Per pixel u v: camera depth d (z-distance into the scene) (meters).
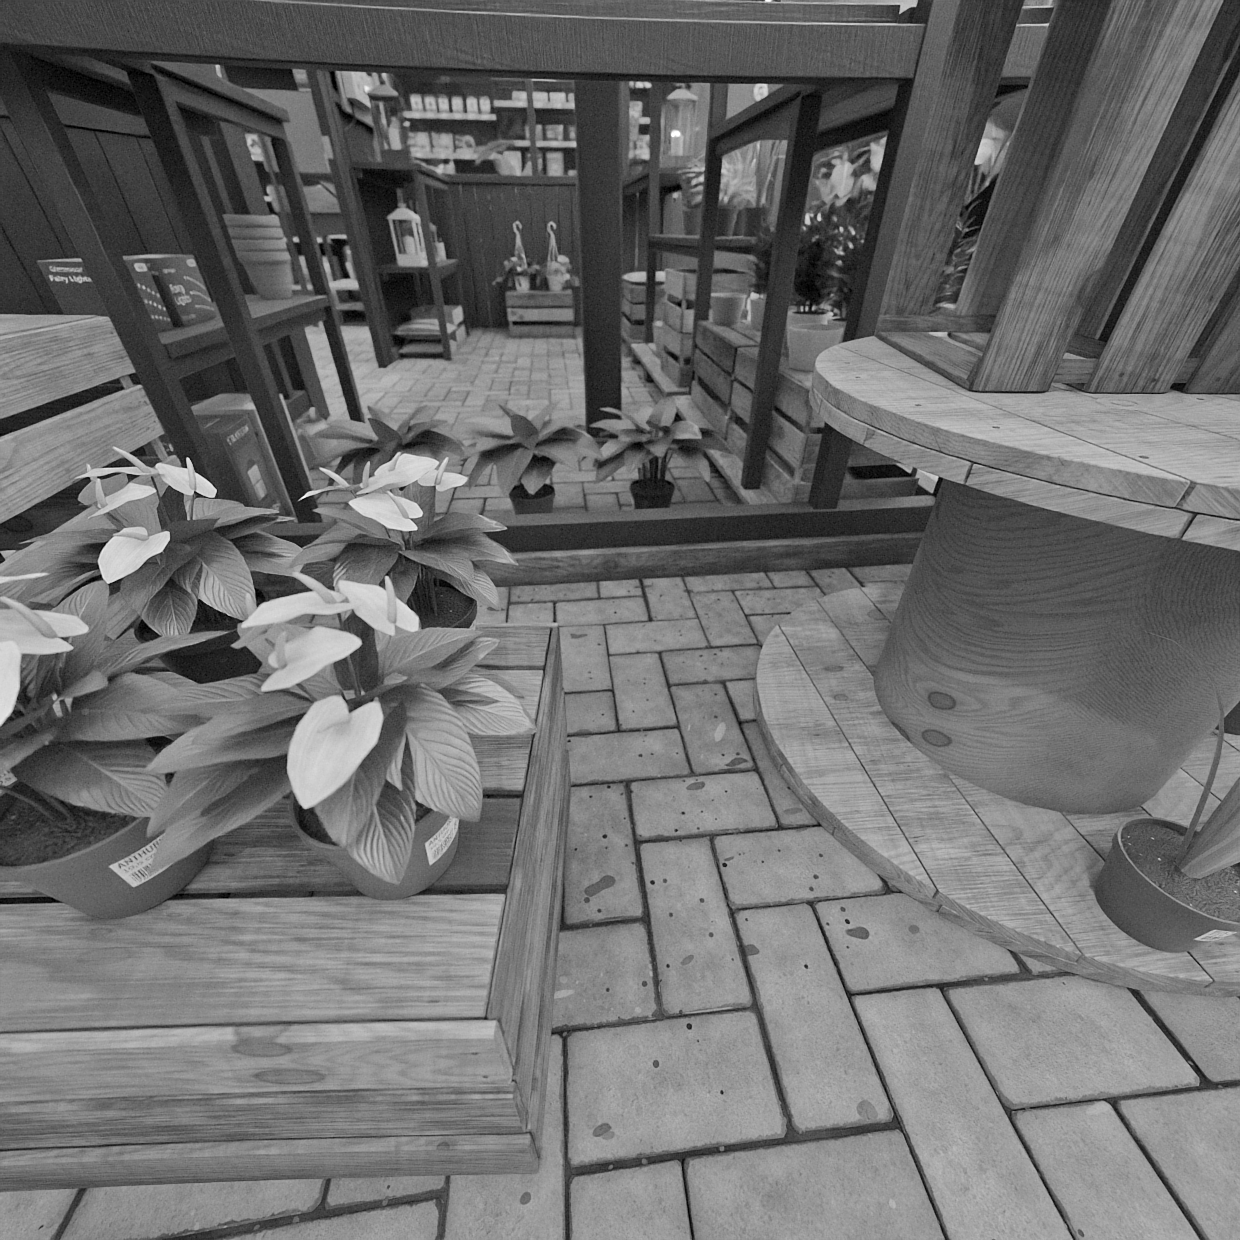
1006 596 0.673
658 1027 0.592
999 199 0.778
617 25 0.829
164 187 1.856
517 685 0.572
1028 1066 0.570
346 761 0.262
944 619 0.759
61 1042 0.327
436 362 3.557
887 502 1.353
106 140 1.711
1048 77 0.709
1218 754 0.542
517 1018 0.393
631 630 1.177
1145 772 0.715
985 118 0.734
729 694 1.015
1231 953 0.621
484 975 0.350
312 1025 0.331
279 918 0.380
